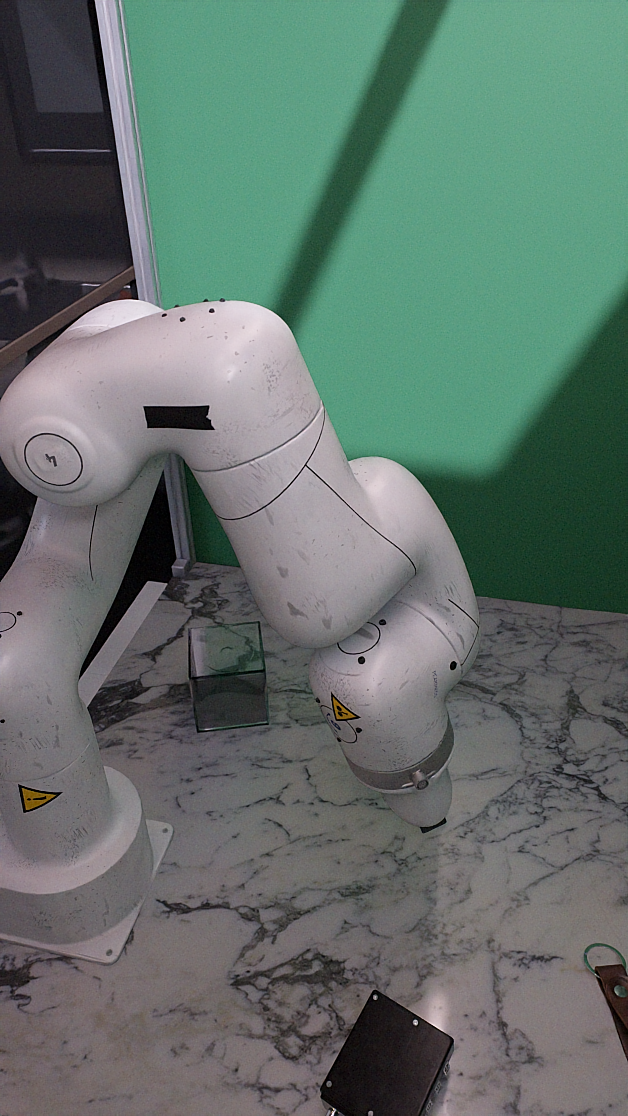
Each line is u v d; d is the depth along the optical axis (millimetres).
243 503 394
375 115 712
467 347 811
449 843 690
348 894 652
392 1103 500
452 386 838
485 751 776
